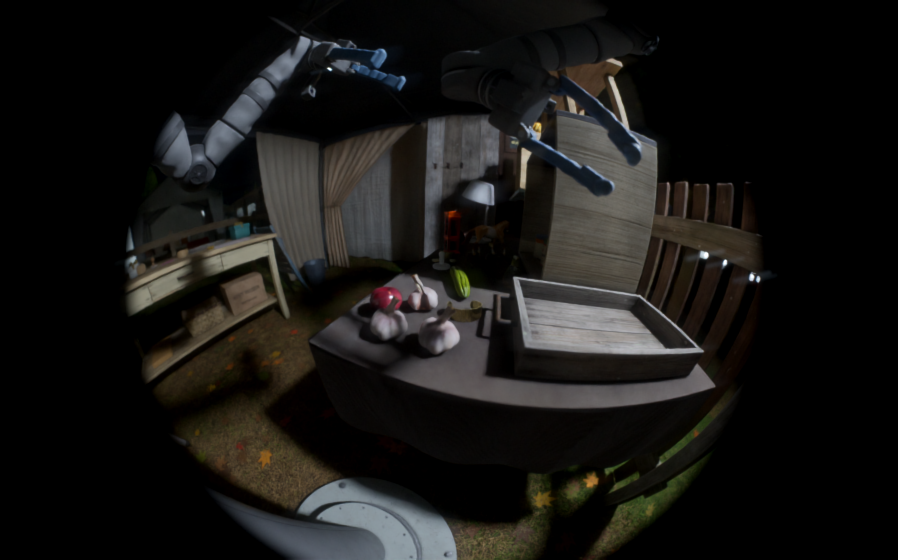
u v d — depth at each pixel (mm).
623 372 168
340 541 86
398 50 834
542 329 290
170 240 1053
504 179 1540
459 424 197
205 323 667
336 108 1457
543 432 174
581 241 350
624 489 197
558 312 342
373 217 2910
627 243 313
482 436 202
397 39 726
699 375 114
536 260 706
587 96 103
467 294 394
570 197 327
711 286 201
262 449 372
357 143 1890
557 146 297
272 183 1423
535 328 293
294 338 1127
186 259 454
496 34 639
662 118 957
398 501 348
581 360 180
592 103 103
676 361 135
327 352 241
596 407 148
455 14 515
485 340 280
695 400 93
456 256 758
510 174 1509
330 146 1989
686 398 105
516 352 232
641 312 303
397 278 508
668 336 203
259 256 1025
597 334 265
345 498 315
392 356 239
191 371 465
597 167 284
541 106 157
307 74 857
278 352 953
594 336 261
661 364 146
